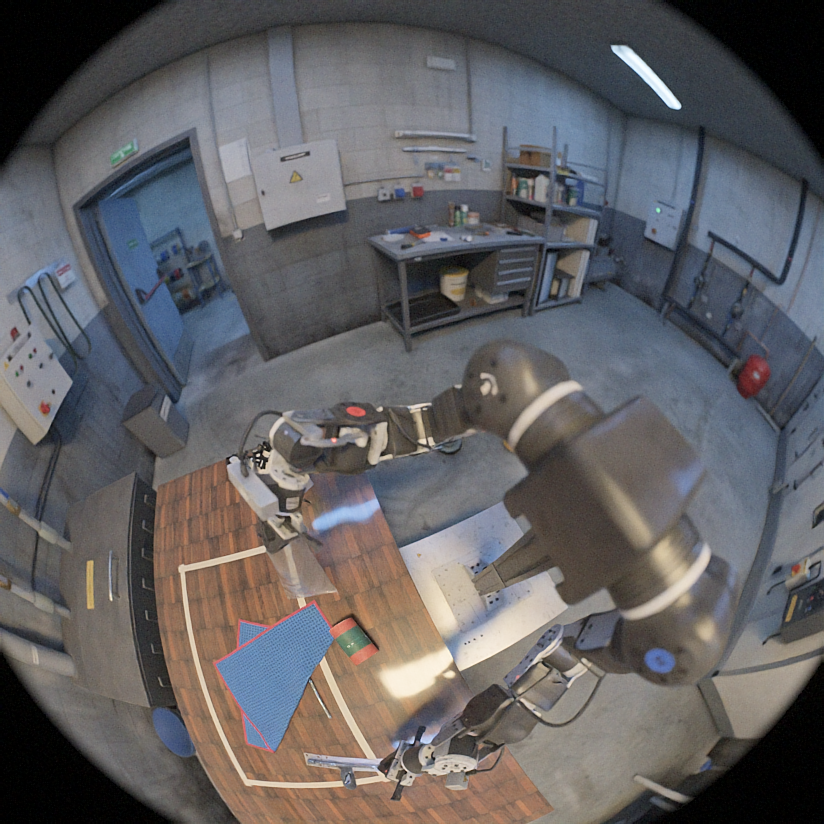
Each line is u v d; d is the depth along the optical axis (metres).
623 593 0.142
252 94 0.762
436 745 0.172
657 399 1.775
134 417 1.283
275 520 0.345
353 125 1.256
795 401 0.999
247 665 0.372
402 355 2.237
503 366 0.252
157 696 0.228
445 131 1.499
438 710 0.332
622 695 0.550
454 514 1.354
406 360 2.191
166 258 2.796
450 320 2.270
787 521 0.514
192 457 1.637
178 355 2.192
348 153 1.417
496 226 2.138
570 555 0.188
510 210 2.276
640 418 0.172
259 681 0.349
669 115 0.852
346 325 2.489
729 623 0.060
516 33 0.570
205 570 0.527
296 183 1.302
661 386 1.873
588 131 1.683
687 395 1.780
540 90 1.255
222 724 0.234
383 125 1.328
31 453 0.383
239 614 0.462
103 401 1.109
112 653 0.236
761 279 1.108
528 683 0.215
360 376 2.094
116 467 1.106
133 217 1.307
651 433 0.162
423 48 0.827
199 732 0.187
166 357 1.922
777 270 0.824
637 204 2.302
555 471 0.186
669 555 0.122
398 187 1.742
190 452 1.668
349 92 1.031
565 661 0.228
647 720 0.367
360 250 2.043
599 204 2.536
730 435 1.419
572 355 2.167
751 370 1.489
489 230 2.005
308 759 0.214
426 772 0.142
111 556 0.444
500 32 0.602
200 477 0.725
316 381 2.089
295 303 2.107
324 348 2.382
